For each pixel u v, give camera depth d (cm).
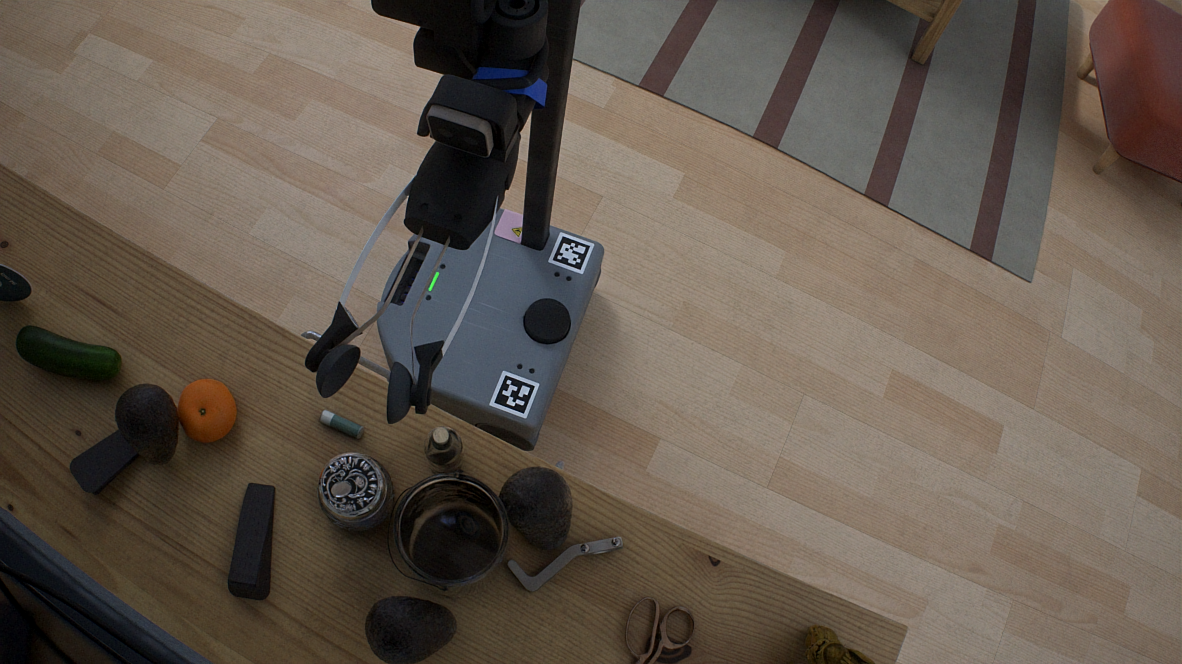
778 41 190.5
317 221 161.4
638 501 147.4
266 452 91.7
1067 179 187.1
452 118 54.5
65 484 86.9
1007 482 155.4
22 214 99.2
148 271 98.2
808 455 153.7
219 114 168.8
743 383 157.8
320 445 92.7
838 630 90.5
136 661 60.2
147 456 84.8
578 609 89.0
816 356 161.4
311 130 169.2
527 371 137.4
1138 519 154.9
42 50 172.0
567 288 143.6
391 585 87.8
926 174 180.6
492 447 94.9
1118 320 173.3
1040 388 164.1
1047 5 211.9
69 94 167.7
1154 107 159.6
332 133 169.4
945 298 169.6
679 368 157.6
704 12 191.4
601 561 91.2
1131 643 144.1
